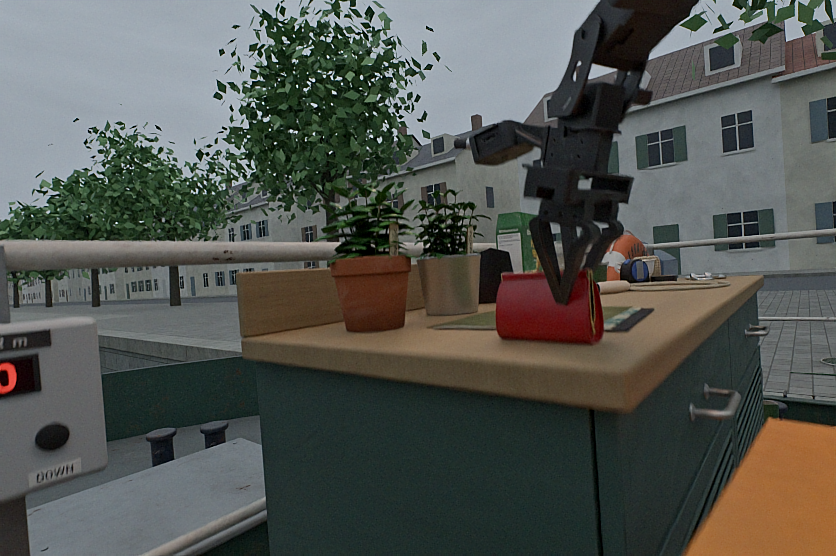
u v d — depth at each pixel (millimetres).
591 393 311
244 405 3134
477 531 405
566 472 348
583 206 350
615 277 1625
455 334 510
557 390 327
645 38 337
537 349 387
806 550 218
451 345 438
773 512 251
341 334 582
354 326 587
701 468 550
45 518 1493
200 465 1847
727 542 228
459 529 419
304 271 690
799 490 271
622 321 505
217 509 1473
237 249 653
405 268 592
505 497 384
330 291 726
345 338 541
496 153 414
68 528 1419
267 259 694
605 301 782
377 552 494
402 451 460
